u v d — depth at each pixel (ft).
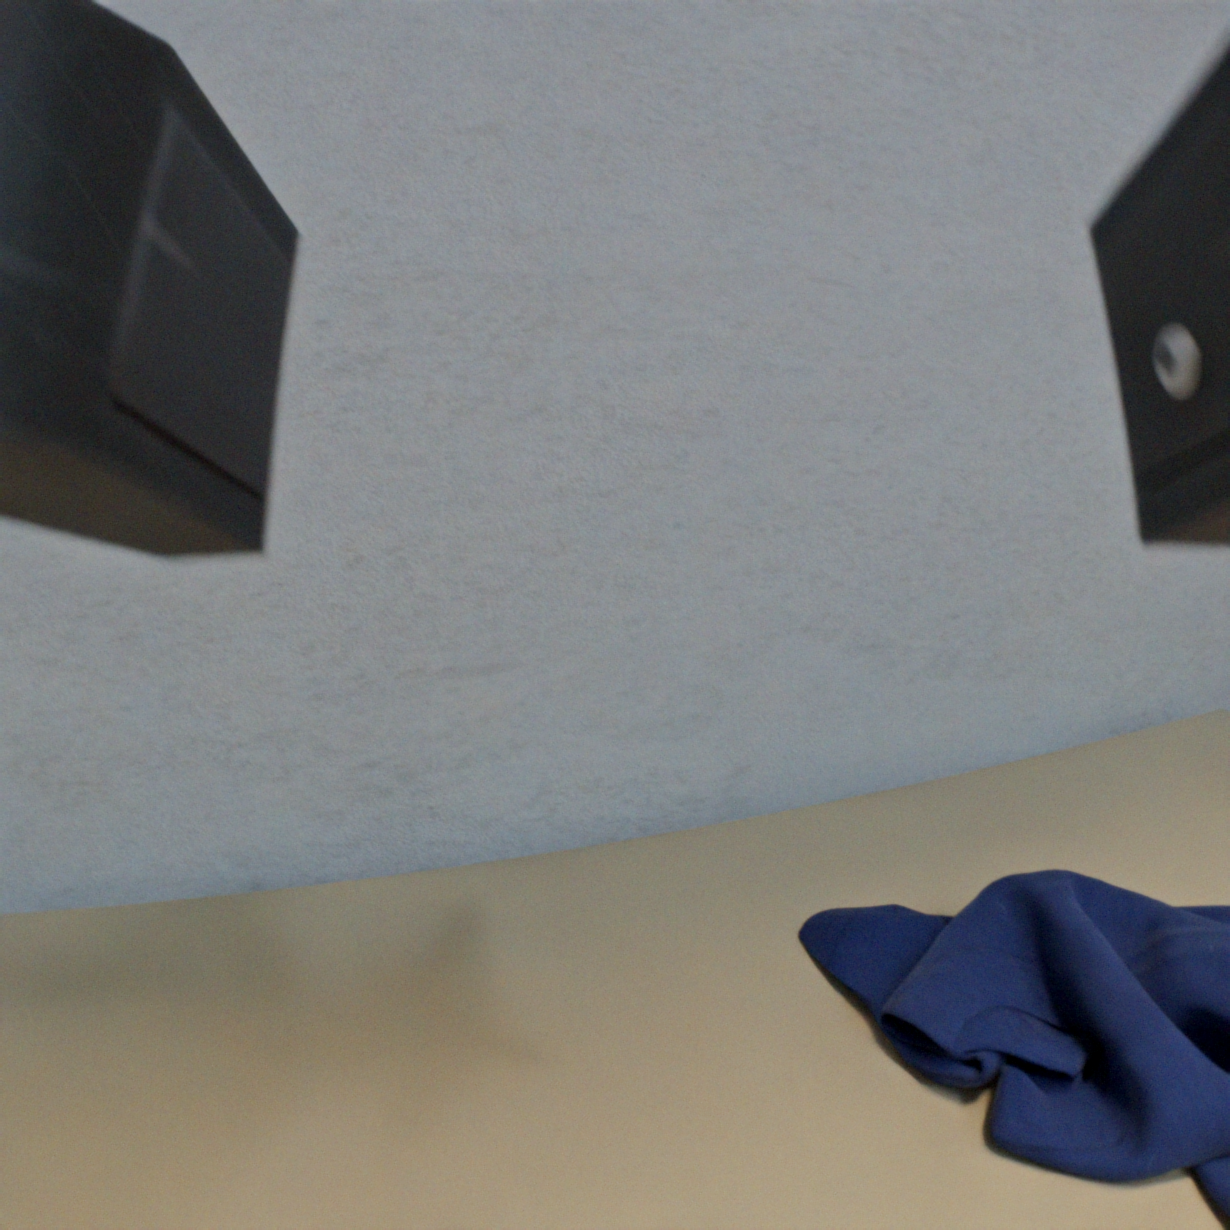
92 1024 0.728
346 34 0.778
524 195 0.891
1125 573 1.355
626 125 0.900
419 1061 0.730
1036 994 0.732
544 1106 0.683
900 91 0.983
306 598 0.946
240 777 0.980
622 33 0.865
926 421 1.136
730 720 1.174
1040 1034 0.687
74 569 0.848
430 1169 0.611
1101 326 1.190
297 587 0.939
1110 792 1.206
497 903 0.984
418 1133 0.647
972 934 0.777
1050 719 1.390
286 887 1.039
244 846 1.005
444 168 0.856
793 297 1.024
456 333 0.914
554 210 0.906
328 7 0.762
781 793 1.240
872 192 1.013
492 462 0.970
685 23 0.881
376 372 0.899
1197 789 1.193
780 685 1.183
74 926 0.880
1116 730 1.466
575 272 0.935
